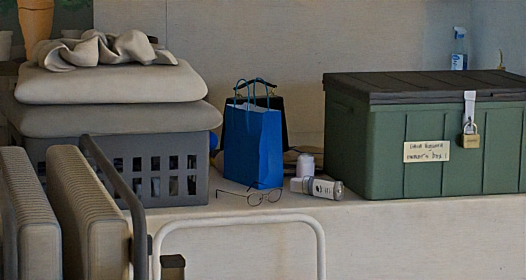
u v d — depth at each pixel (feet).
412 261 10.707
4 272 6.888
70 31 12.923
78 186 7.908
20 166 8.482
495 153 10.857
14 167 8.446
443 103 10.618
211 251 10.189
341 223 10.460
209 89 13.569
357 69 13.997
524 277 11.038
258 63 13.667
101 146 10.002
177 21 13.335
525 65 18.438
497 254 10.922
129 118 9.924
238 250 10.252
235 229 10.211
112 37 10.589
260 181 10.976
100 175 10.042
